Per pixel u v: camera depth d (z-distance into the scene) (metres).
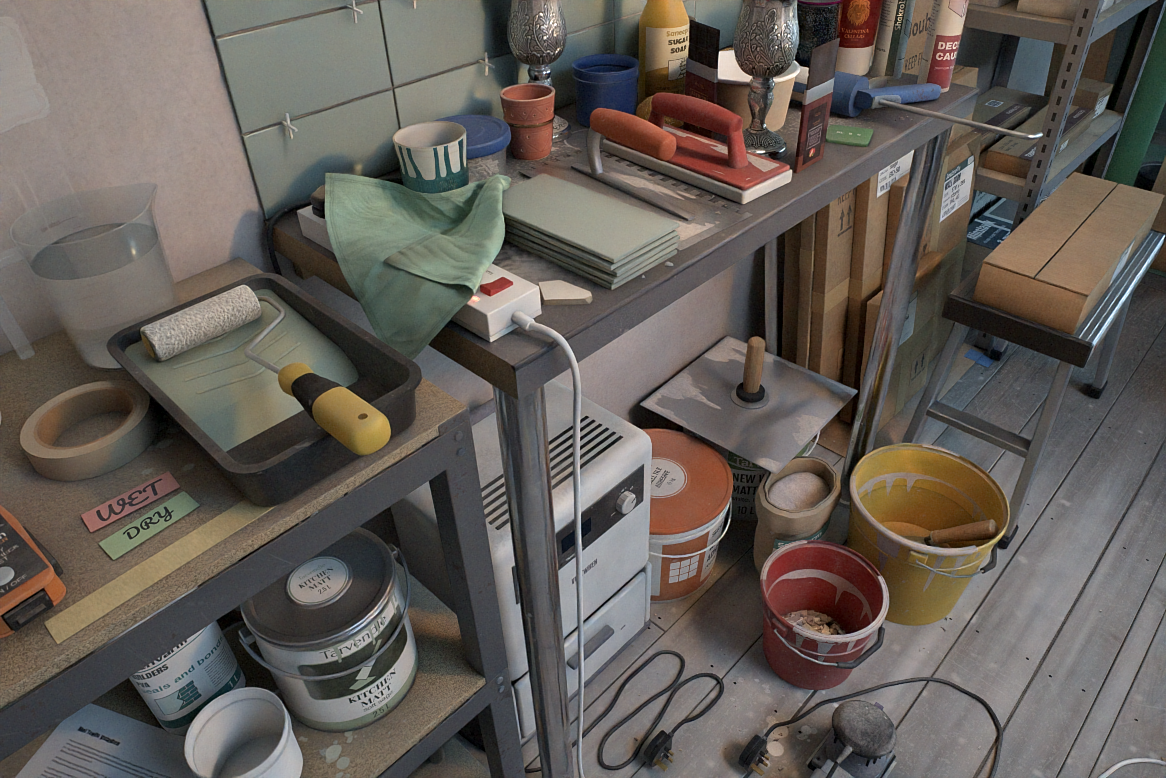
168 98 0.813
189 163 0.856
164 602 0.556
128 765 0.844
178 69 0.809
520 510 0.852
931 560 1.388
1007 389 2.096
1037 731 1.358
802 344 1.843
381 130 1.002
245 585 0.601
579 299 0.771
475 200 0.915
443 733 0.900
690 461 1.589
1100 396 2.062
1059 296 1.435
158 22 0.777
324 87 0.923
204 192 0.881
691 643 1.525
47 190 0.767
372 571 0.841
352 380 0.731
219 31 0.815
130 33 0.763
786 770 1.325
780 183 0.967
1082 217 1.631
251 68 0.853
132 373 0.673
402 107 1.011
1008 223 2.258
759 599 1.600
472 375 1.327
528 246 0.860
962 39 2.235
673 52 1.142
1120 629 1.510
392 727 0.874
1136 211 1.647
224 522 0.603
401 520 1.188
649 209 0.928
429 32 0.993
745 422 1.638
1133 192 1.719
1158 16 2.182
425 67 1.010
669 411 1.673
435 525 1.105
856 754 1.233
